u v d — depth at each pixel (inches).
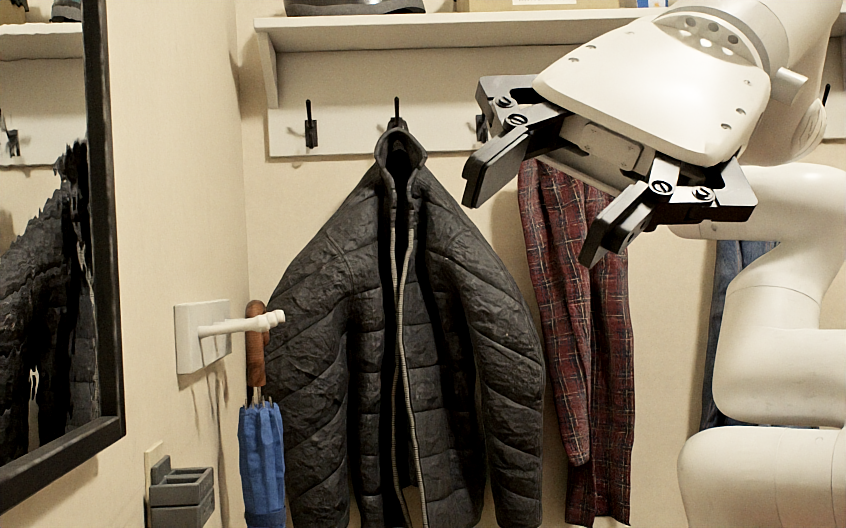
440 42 77.60
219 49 68.65
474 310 71.22
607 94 20.09
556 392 75.77
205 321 52.26
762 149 26.24
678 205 18.91
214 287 61.00
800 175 38.49
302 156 79.16
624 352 76.77
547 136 20.45
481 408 79.67
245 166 79.13
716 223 39.57
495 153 18.67
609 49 21.23
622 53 21.13
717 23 21.55
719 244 76.99
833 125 80.72
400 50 79.17
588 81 20.33
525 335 70.68
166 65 49.16
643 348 80.38
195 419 52.23
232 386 66.68
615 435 77.92
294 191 79.27
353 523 79.02
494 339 70.82
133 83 41.70
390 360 74.81
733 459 34.26
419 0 74.60
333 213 79.39
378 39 75.86
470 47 79.45
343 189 79.46
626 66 20.77
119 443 36.45
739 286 39.01
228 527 61.76
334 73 78.88
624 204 18.12
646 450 80.24
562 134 20.85
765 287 38.25
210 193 61.30
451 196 75.01
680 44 21.56
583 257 18.37
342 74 78.91
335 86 78.87
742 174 19.84
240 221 75.50
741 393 36.46
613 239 18.16
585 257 18.35
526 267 80.04
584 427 75.05
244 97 79.22
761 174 38.98
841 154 81.44
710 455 34.75
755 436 34.68
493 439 72.75
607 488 79.20
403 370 71.97
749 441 34.53
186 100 54.39
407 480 79.07
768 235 39.34
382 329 72.71
